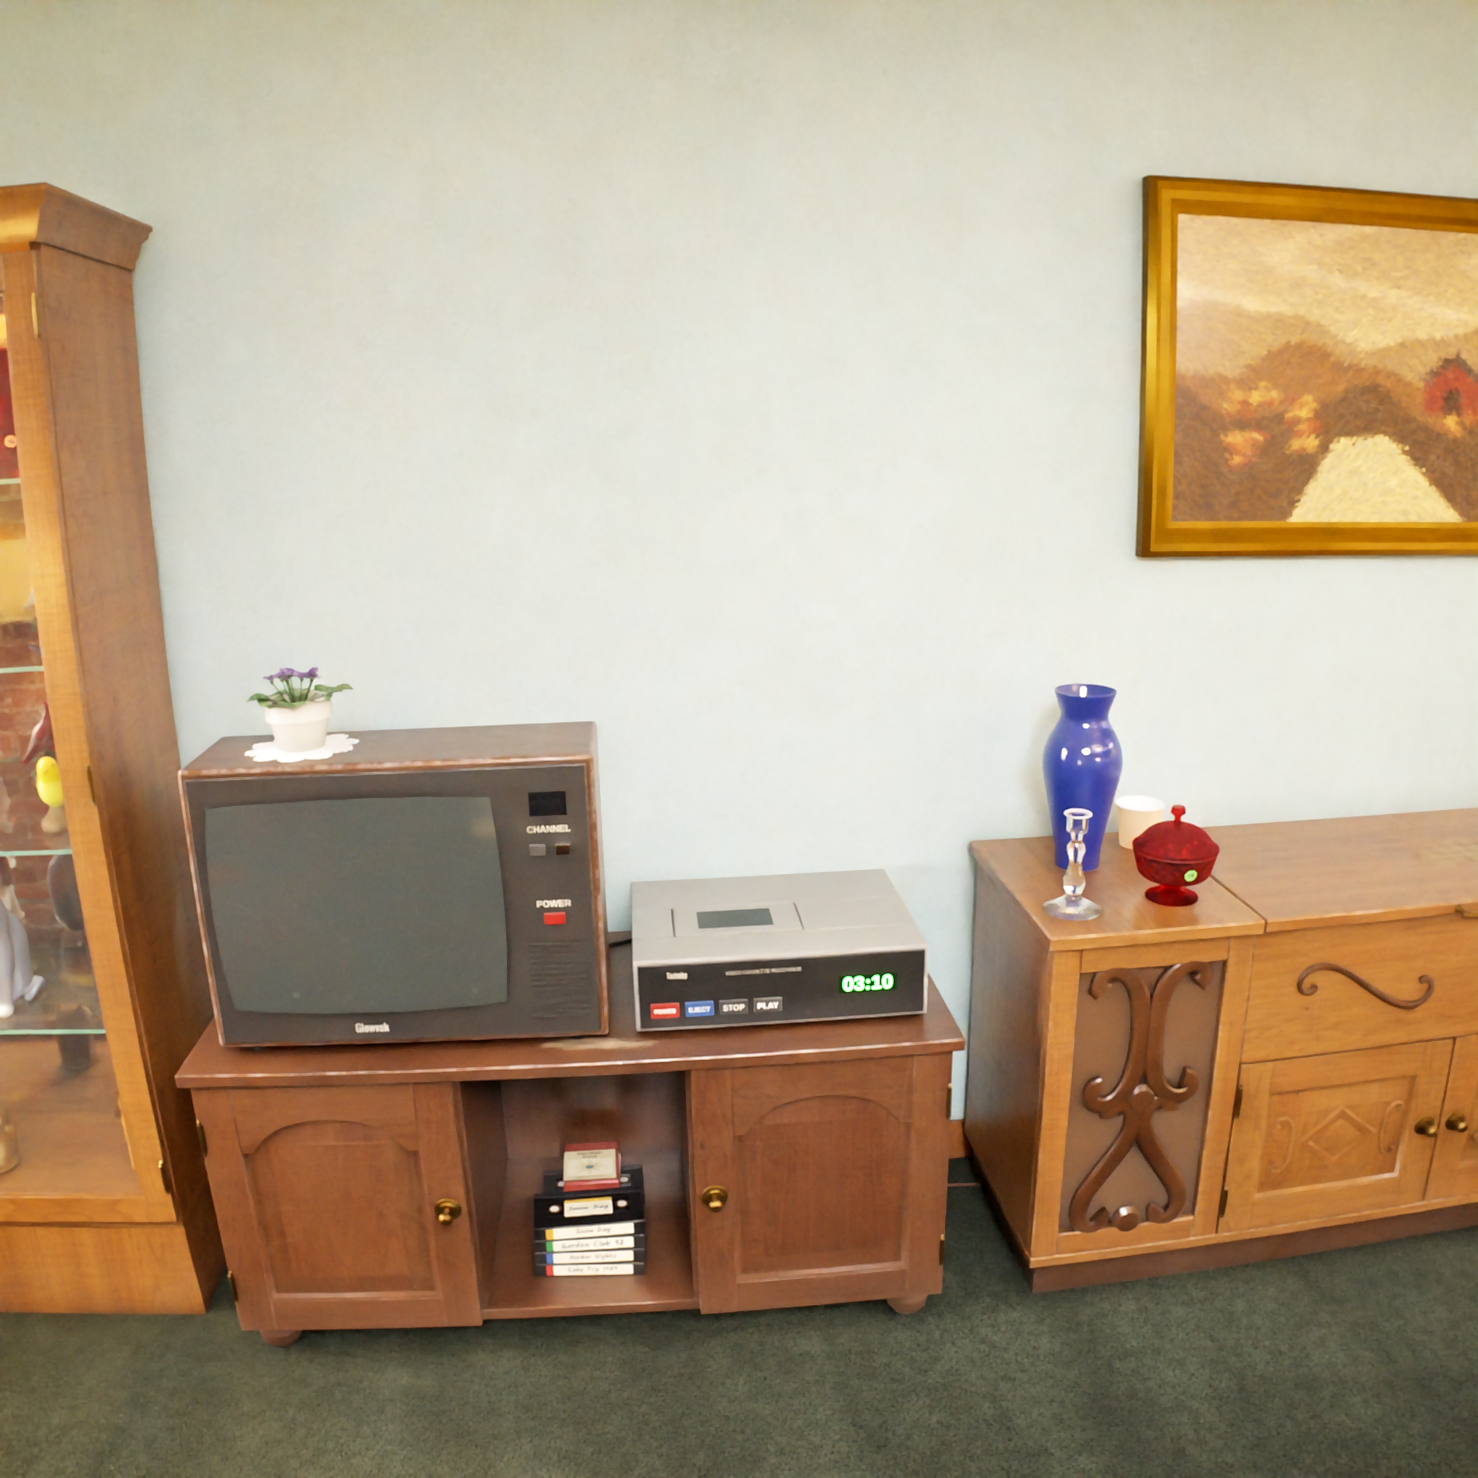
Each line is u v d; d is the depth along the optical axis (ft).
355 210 6.397
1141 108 6.612
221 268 6.401
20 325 5.203
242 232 6.366
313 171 6.325
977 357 6.884
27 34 5.989
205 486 6.676
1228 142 6.695
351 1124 5.888
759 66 6.399
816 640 7.198
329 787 5.581
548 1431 5.774
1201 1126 6.472
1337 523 7.238
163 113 6.168
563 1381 6.126
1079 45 6.500
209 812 5.553
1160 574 7.283
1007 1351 6.255
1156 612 7.337
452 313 6.580
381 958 5.757
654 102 6.400
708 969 6.022
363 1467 5.506
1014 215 6.707
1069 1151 6.427
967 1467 5.478
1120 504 7.159
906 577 7.154
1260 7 6.517
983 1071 7.442
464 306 6.577
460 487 6.811
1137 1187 6.530
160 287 6.392
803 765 7.372
